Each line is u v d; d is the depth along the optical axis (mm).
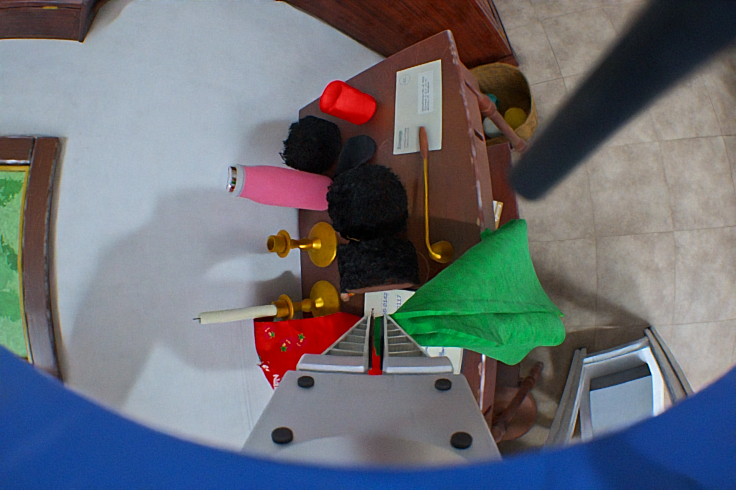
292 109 701
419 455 51
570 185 855
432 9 704
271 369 489
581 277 831
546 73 867
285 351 510
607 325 751
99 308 386
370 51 949
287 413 82
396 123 483
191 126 520
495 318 269
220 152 567
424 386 97
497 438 532
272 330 502
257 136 630
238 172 453
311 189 545
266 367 483
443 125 422
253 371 589
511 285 314
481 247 312
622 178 713
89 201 381
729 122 339
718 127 386
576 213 844
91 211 384
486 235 380
